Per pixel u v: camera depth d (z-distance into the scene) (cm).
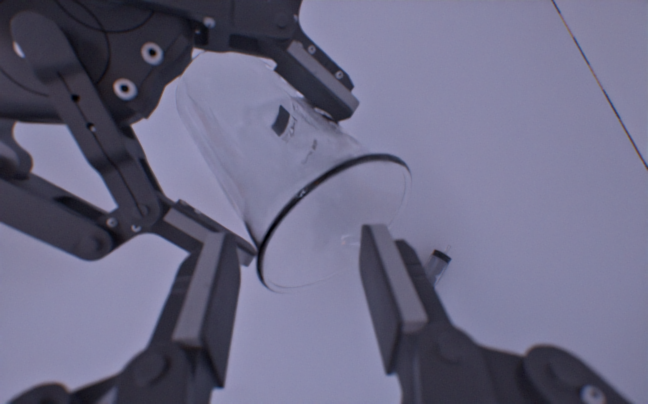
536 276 36.1
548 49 39.5
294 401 34.7
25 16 8.7
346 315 35.8
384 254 8.4
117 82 10.1
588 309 35.6
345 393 34.7
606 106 38.5
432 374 5.6
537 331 35.4
